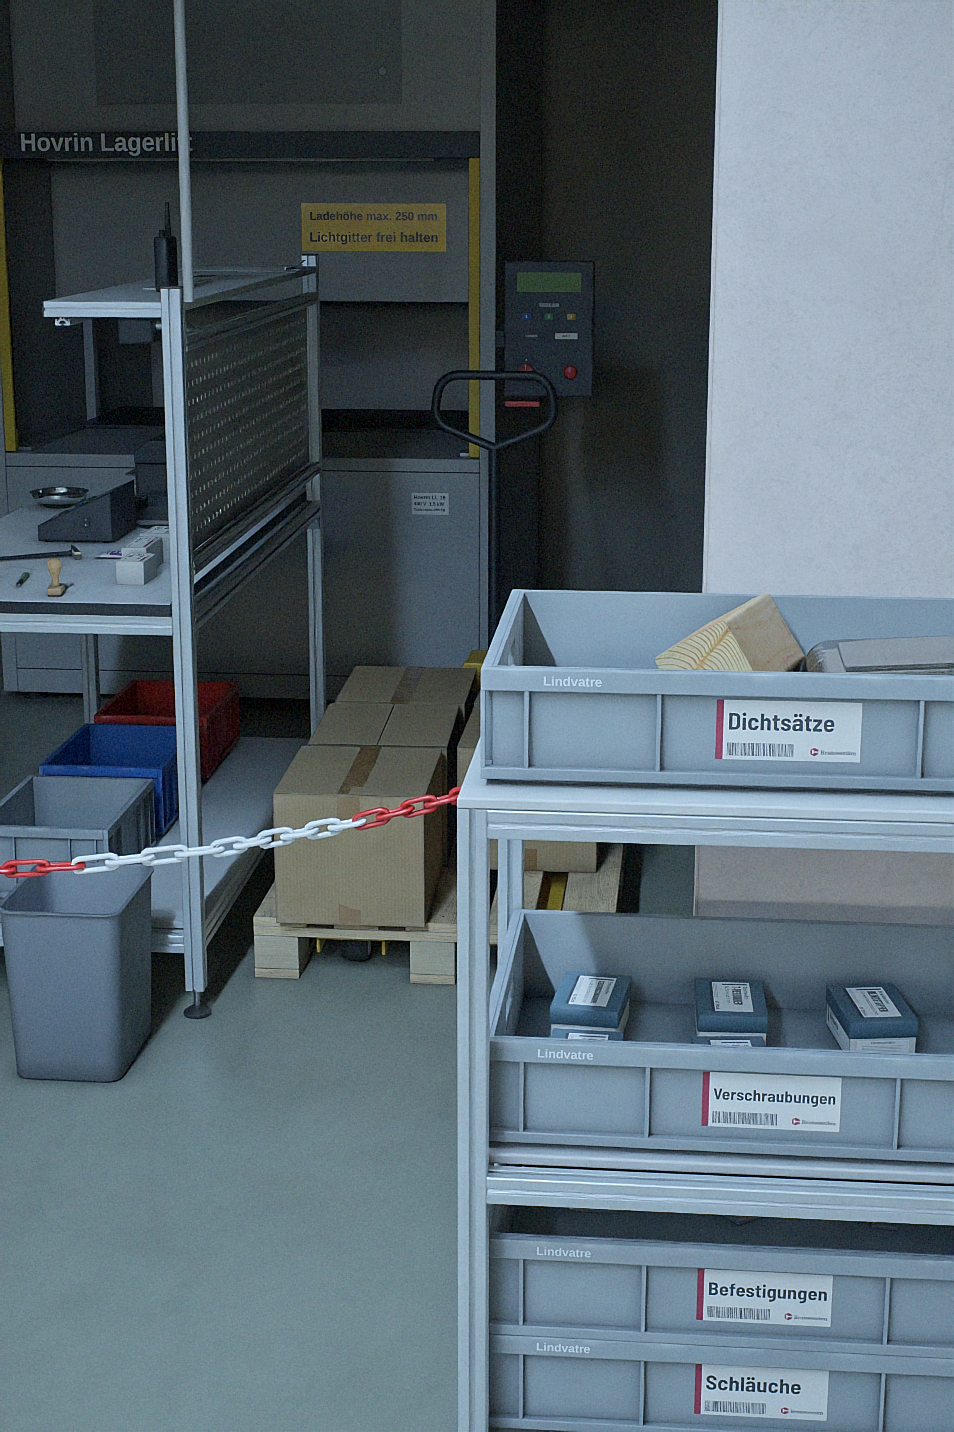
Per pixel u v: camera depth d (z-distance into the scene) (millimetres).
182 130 4069
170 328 4170
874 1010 2398
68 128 6930
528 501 8251
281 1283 3449
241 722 6908
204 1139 3958
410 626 6949
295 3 6759
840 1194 2129
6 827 4597
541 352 6654
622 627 2437
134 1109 4083
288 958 4727
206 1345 3267
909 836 2038
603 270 8542
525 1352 2253
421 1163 3864
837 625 2414
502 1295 2252
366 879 4625
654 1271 2227
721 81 2406
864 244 2435
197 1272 3483
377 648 6979
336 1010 4562
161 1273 3479
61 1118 4044
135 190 7326
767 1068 2145
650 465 8720
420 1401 3120
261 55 6810
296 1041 4401
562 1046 2163
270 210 7298
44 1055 4194
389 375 8701
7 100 6864
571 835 2061
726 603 2419
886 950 2503
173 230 7348
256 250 7337
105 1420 3071
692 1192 2144
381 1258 3529
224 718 5766
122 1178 3805
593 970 2549
